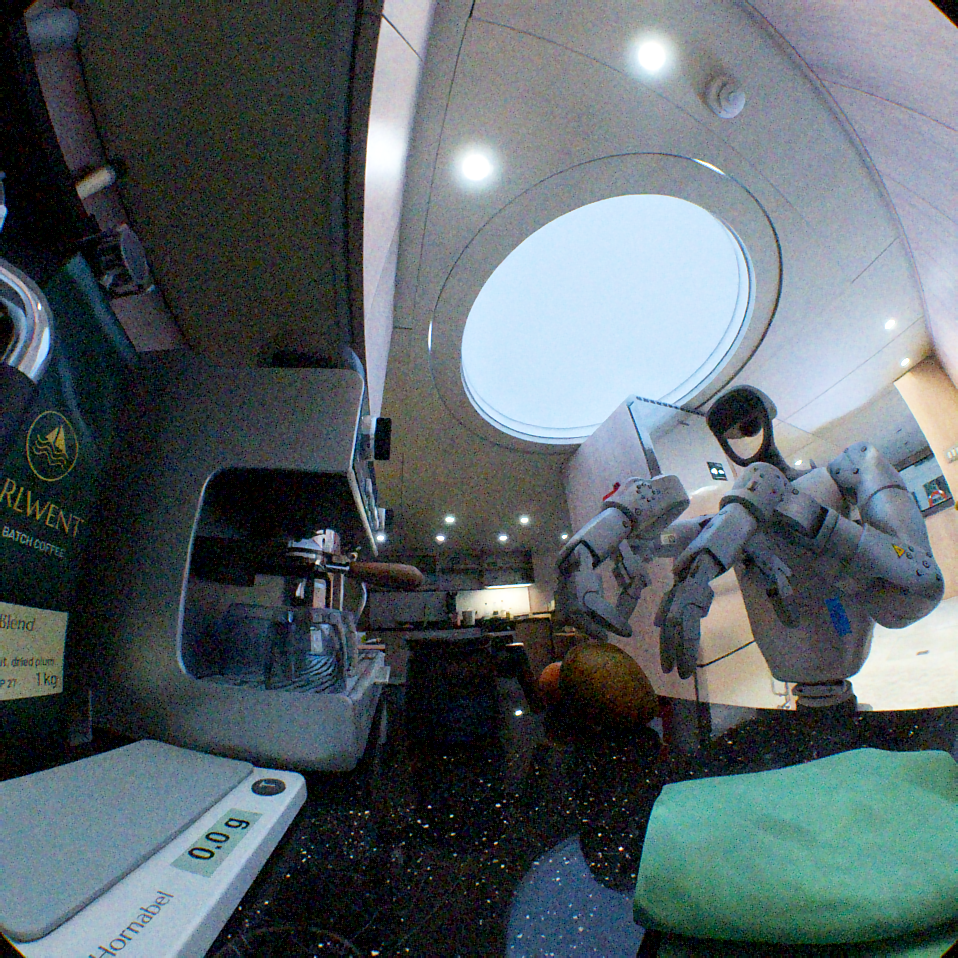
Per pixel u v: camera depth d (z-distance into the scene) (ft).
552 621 12.054
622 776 0.441
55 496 0.302
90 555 0.445
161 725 0.369
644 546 1.424
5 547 0.176
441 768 0.569
